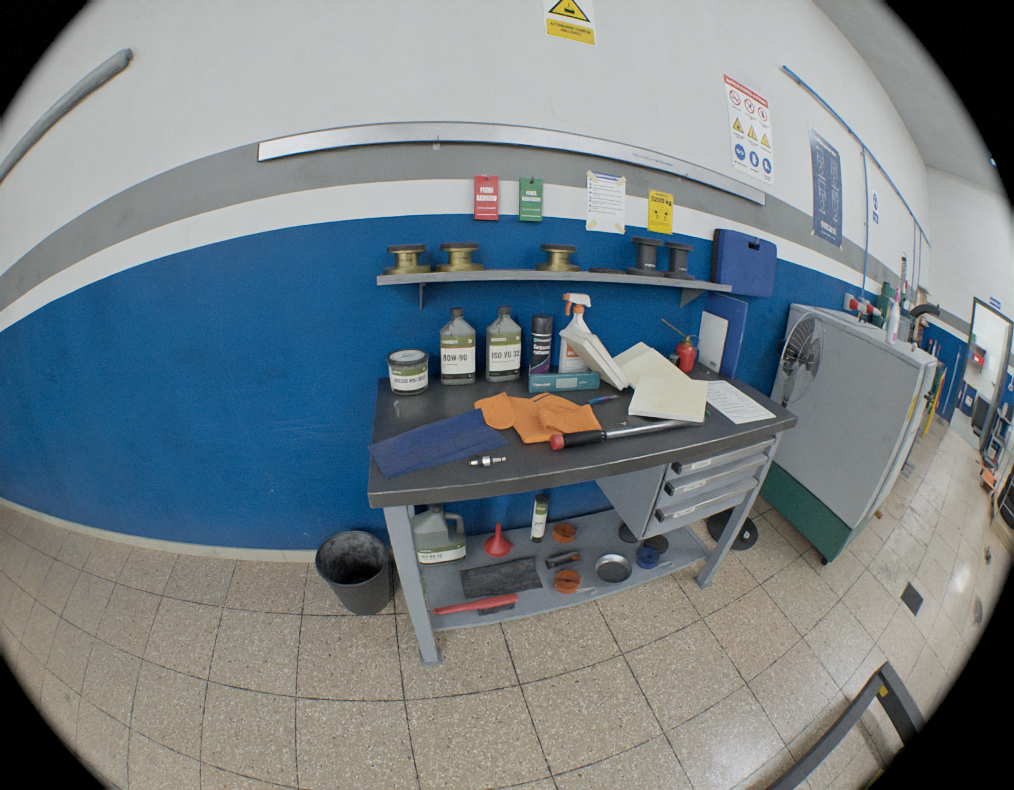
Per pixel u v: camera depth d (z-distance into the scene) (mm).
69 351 805
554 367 1290
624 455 795
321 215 964
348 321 1115
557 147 992
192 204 819
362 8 664
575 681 979
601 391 1110
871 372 978
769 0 654
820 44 774
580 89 937
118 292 828
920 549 864
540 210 1075
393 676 993
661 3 760
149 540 1230
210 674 779
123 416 1000
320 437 1248
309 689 872
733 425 900
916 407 789
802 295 1500
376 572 1401
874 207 1404
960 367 1710
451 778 626
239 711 682
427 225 1051
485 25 781
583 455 800
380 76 811
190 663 781
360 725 780
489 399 1013
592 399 1024
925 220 1748
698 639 1050
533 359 1173
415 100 873
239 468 1220
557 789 573
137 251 804
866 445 1006
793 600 1066
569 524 1555
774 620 1010
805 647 809
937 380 2067
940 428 2046
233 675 819
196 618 997
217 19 494
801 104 1017
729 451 909
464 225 1074
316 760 603
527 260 1159
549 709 880
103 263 758
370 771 612
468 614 1130
